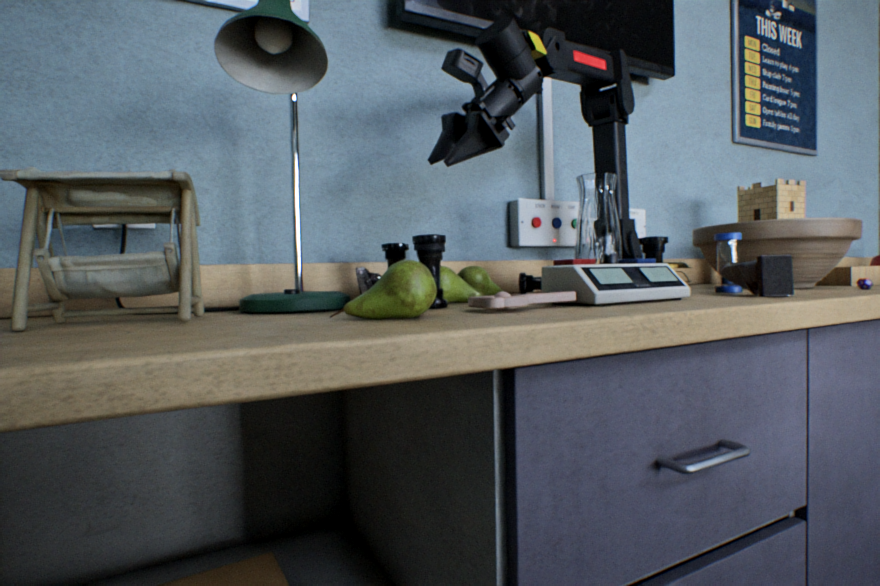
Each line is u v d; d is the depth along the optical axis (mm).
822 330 690
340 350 349
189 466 790
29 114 700
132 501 754
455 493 535
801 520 684
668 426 546
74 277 520
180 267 535
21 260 491
